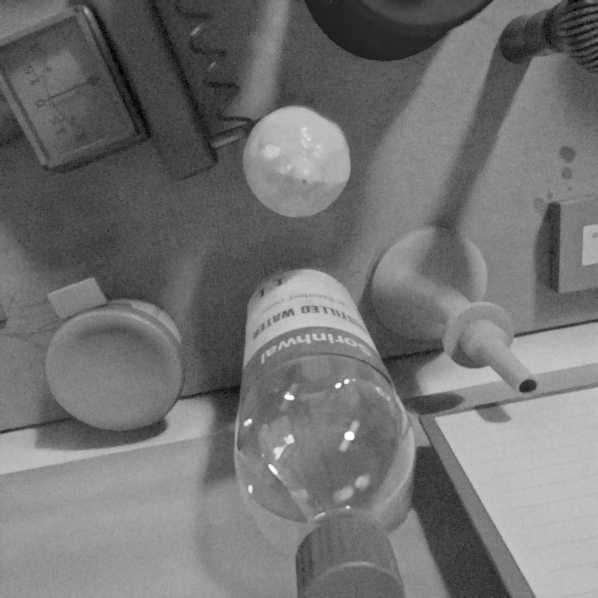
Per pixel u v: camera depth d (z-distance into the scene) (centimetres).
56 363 32.4
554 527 18.5
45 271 35.7
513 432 23.7
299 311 27.2
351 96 32.8
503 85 33.1
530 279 38.4
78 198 34.0
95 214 34.4
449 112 33.5
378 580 14.9
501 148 34.6
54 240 34.9
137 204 34.4
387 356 40.0
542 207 36.4
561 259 36.4
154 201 34.4
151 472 30.6
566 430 23.2
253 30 31.0
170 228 35.1
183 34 30.9
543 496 19.9
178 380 33.4
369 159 34.3
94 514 28.0
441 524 23.2
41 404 39.5
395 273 35.0
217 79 31.9
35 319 36.9
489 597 19.6
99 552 25.3
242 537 24.6
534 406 25.2
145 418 34.3
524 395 23.3
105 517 27.6
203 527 25.6
